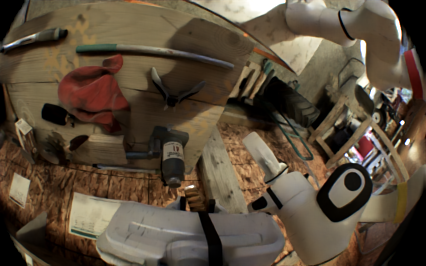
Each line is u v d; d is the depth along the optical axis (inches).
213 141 36.14
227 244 3.98
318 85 61.93
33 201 7.10
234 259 3.07
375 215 2.95
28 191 7.13
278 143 54.73
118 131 15.75
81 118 10.29
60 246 6.26
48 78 7.28
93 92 9.08
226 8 10.96
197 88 13.74
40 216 6.16
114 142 14.96
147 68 11.46
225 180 27.90
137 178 23.13
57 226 8.39
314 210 5.32
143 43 9.66
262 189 32.32
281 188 7.82
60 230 8.34
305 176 8.26
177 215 5.35
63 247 6.57
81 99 8.26
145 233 3.95
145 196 21.24
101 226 13.54
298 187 7.07
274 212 8.45
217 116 17.88
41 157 13.48
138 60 10.64
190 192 7.31
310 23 9.26
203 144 21.37
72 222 10.86
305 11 8.77
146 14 7.85
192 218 5.29
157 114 15.54
